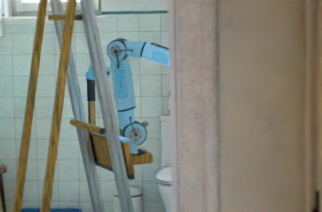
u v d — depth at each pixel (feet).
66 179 20.595
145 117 20.224
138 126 14.058
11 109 20.560
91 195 15.009
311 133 6.781
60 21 14.389
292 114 8.076
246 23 8.032
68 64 13.088
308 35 6.702
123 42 13.857
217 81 8.046
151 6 19.944
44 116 20.487
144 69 20.096
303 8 7.958
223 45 8.078
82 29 20.157
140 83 20.143
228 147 8.177
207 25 7.974
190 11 8.026
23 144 14.322
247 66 8.074
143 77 20.119
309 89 6.740
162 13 19.907
